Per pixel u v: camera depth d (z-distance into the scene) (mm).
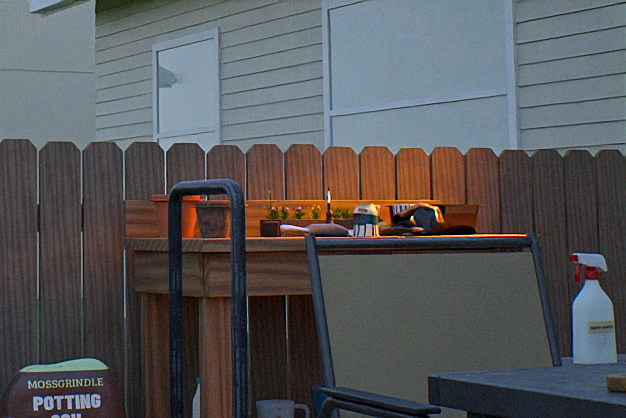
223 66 11255
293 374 5163
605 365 2156
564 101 7813
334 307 2697
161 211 4735
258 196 5182
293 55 10332
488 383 1940
